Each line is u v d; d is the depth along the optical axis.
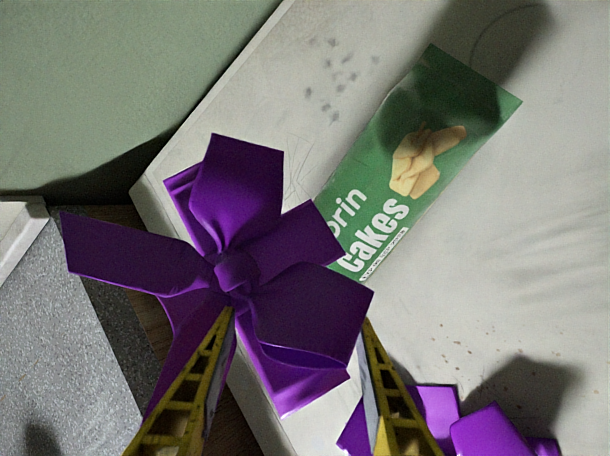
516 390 0.271
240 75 0.372
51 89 0.338
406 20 0.294
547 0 0.251
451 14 0.279
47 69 0.321
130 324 0.422
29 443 0.482
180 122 0.463
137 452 0.126
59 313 0.435
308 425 0.355
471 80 0.247
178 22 0.349
